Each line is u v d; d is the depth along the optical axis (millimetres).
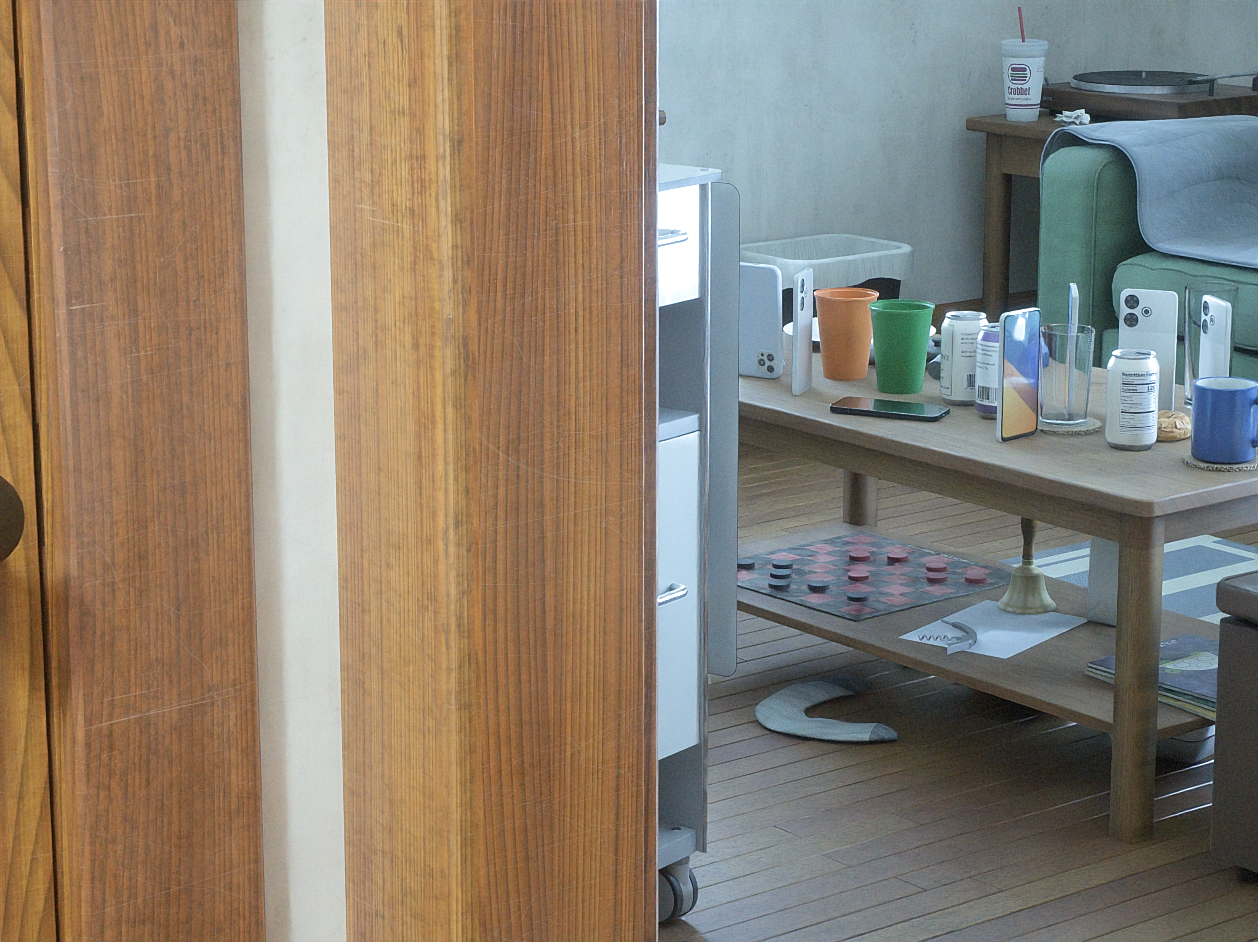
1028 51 6237
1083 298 5622
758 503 5576
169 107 1710
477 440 1756
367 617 1840
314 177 1799
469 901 1820
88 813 1762
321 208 1805
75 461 1715
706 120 6012
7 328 1697
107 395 1719
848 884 3720
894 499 5604
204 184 1733
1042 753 4199
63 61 1666
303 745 1867
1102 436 4043
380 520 1814
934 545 4728
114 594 1745
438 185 1718
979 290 6555
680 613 3478
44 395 1716
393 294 1768
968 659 4142
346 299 1808
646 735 1882
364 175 1774
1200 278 5412
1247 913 3630
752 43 6048
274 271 1794
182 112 1716
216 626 1791
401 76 1729
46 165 1679
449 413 1748
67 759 1763
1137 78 6339
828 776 4107
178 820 1799
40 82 1671
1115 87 6232
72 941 1792
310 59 1783
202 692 1793
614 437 1817
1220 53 6503
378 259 1775
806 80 6151
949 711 4381
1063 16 6560
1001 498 3954
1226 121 5848
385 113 1748
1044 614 4351
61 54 1665
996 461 3905
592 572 1825
